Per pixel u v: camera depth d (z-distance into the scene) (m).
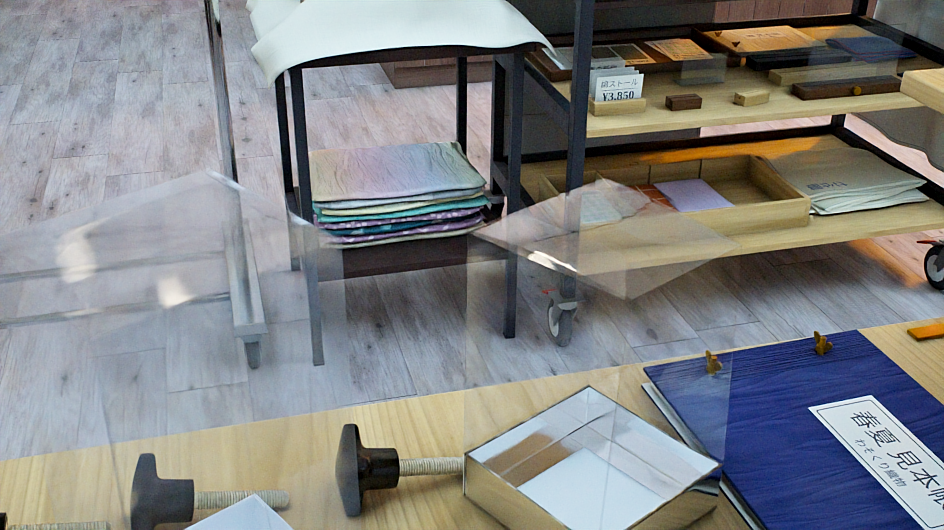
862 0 2.381
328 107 3.223
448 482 0.574
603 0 1.684
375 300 2.184
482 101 3.286
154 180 2.718
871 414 0.609
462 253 1.953
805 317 2.142
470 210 1.997
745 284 2.261
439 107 3.233
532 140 2.444
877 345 0.702
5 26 3.981
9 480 0.571
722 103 1.918
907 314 2.157
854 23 2.409
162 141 2.959
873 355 0.663
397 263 1.915
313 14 1.697
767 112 1.878
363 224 1.946
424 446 0.601
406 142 2.972
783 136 2.521
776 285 2.259
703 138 2.461
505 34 1.731
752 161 2.253
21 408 1.839
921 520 0.531
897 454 0.577
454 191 1.970
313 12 1.698
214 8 1.786
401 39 1.716
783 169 2.287
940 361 0.686
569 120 1.796
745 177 2.288
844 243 2.440
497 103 2.257
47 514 0.548
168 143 2.947
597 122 1.824
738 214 2.031
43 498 0.559
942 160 2.254
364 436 0.609
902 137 2.378
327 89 3.372
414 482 0.574
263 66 1.666
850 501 0.543
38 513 0.549
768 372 0.645
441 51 1.715
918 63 2.148
